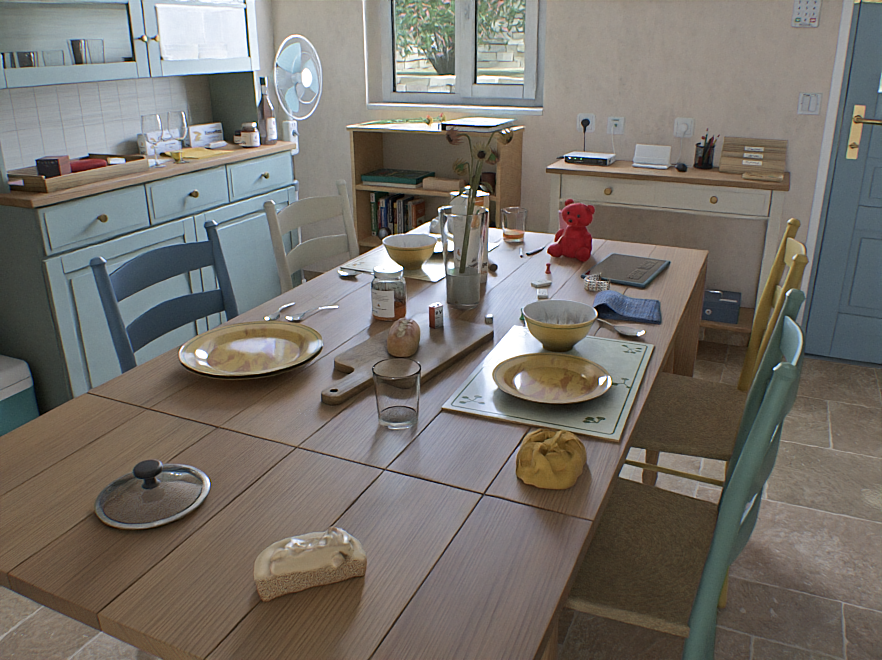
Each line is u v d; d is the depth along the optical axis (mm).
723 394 1947
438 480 1009
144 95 3123
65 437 1121
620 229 3457
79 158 2757
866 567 1944
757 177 2841
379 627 757
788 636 1720
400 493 981
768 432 998
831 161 2989
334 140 3932
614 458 1059
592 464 1044
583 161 3197
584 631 1751
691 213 3297
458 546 878
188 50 3066
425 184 3500
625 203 3084
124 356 1526
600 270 1894
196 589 810
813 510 2194
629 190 3056
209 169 2961
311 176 4070
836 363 3211
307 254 2198
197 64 2985
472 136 3582
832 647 1682
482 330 1483
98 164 2635
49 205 2312
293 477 1018
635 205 3070
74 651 1683
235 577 829
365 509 948
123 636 766
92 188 2433
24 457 1067
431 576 829
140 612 776
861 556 1988
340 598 797
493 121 3353
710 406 1886
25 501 964
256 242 3307
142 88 3106
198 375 1329
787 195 3104
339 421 1167
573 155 3213
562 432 1043
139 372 1342
